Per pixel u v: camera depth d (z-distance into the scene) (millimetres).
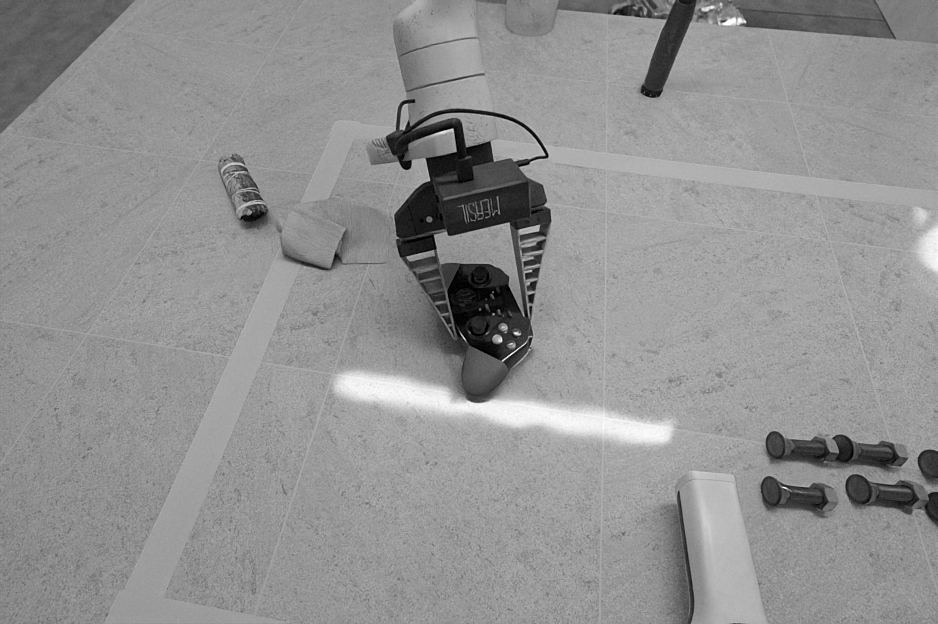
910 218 606
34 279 549
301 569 399
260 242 579
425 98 365
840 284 553
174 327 518
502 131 686
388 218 582
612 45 803
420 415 469
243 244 577
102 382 484
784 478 440
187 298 537
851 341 514
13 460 444
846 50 797
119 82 740
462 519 420
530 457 449
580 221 599
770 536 414
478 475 440
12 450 449
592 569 401
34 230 586
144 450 449
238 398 476
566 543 411
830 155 666
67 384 483
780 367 498
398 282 550
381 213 583
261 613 383
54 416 466
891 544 412
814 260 570
